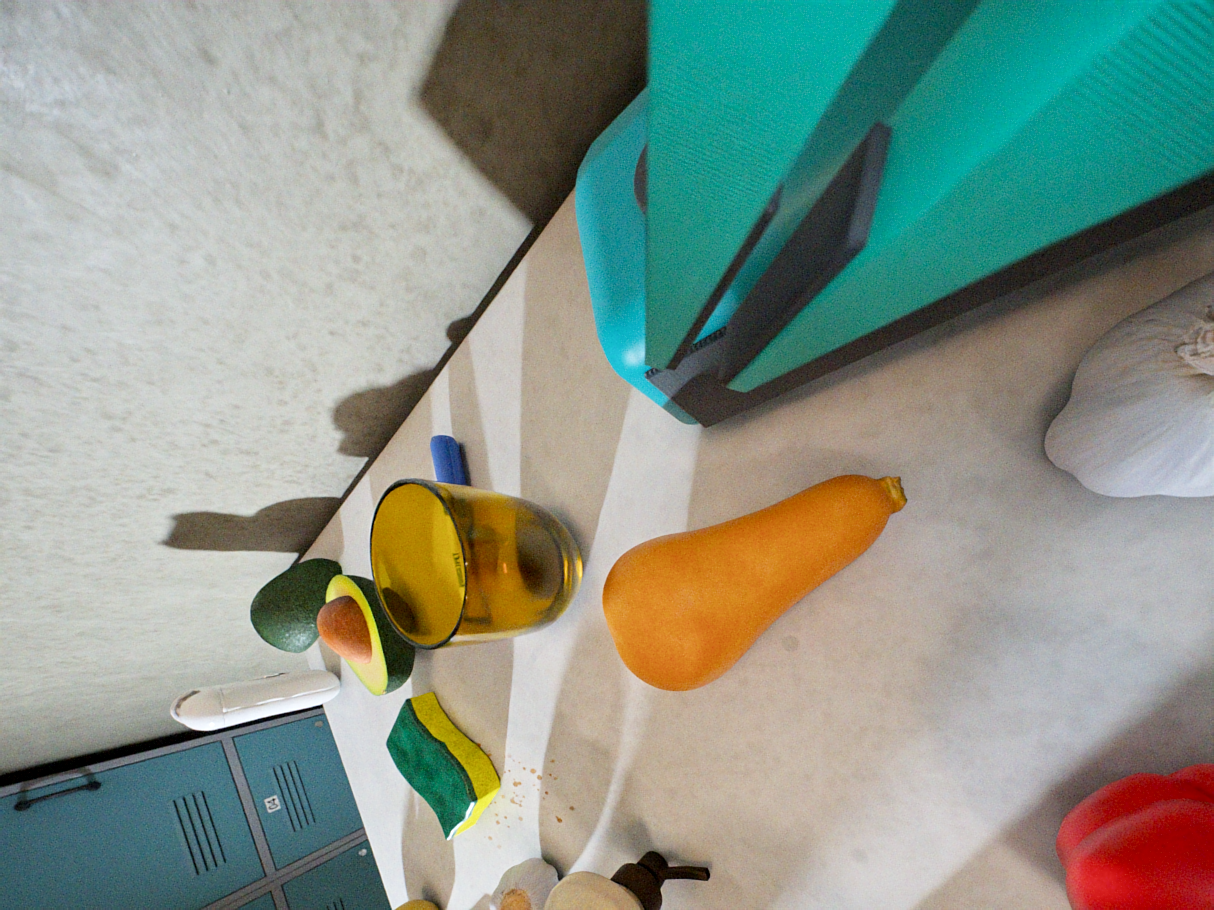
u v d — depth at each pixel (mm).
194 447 270
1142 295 113
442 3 140
